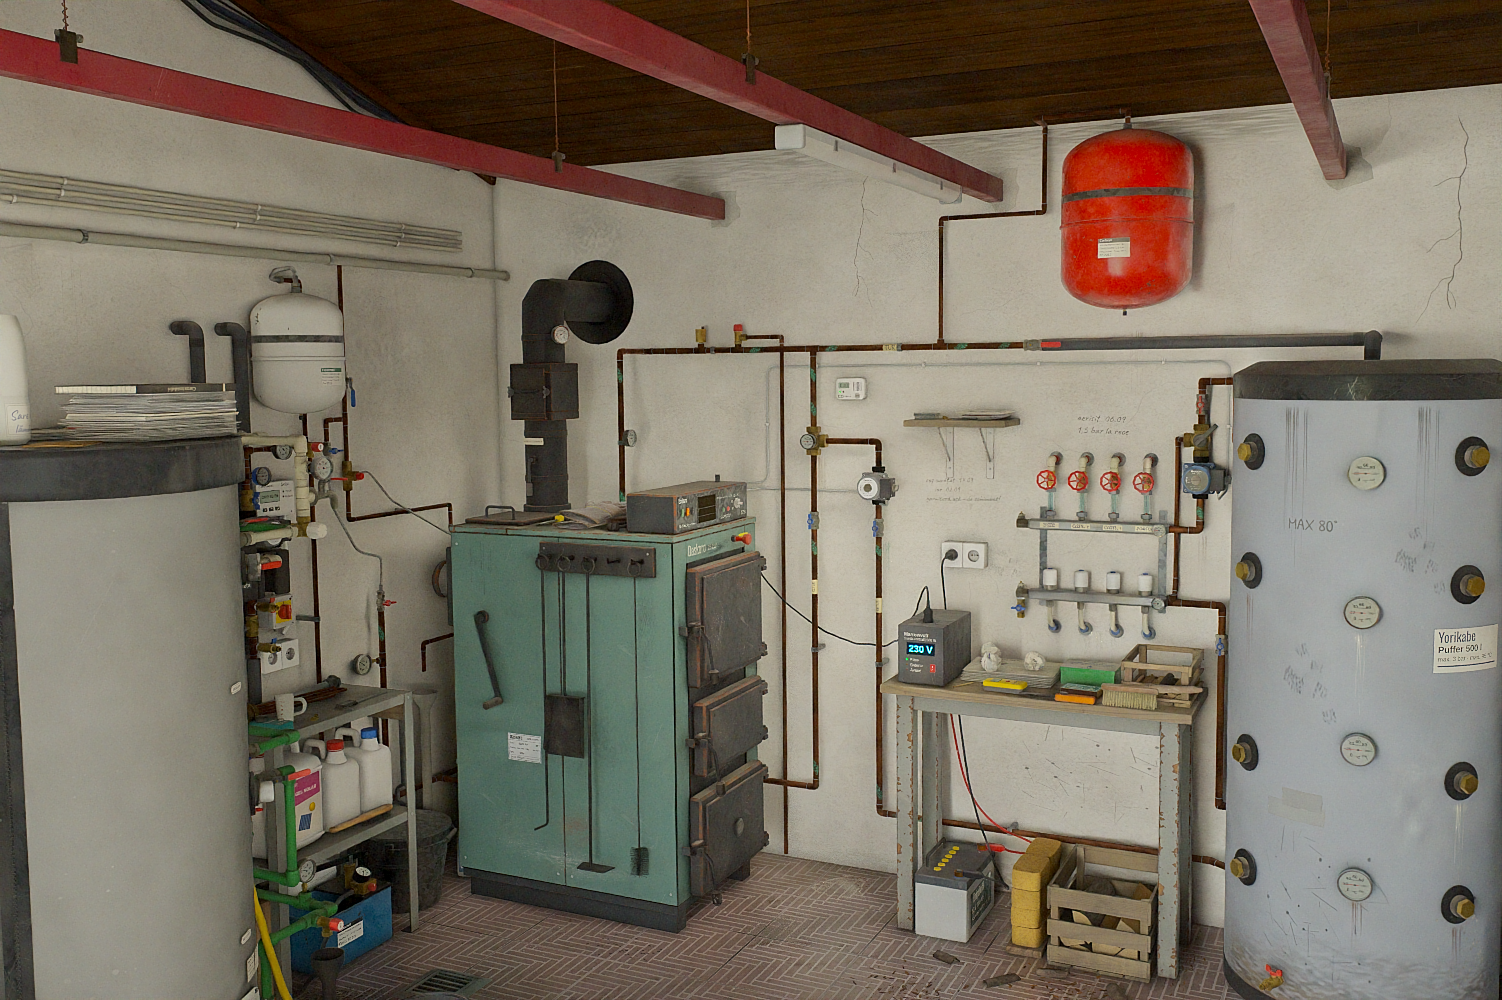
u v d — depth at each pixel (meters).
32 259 3.543
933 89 4.205
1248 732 3.684
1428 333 3.933
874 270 4.649
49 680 2.668
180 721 2.823
